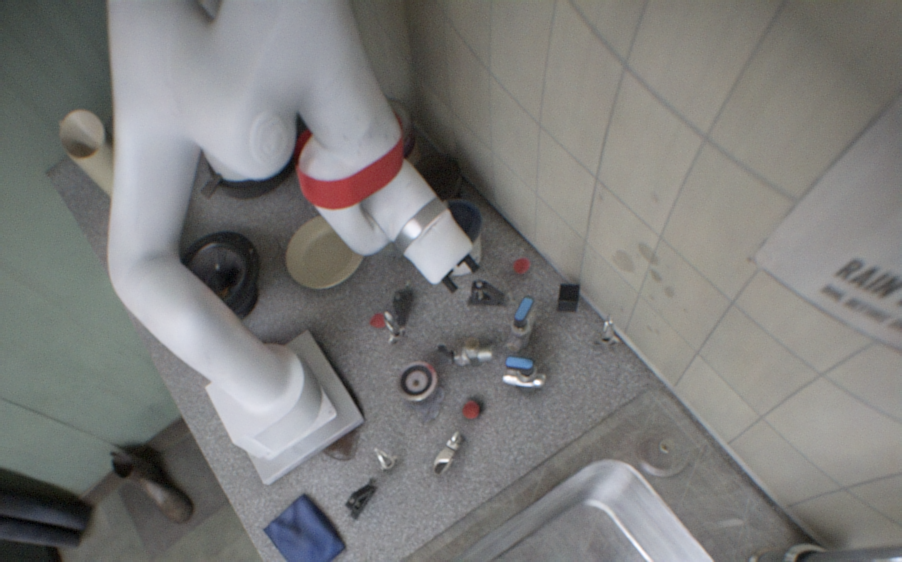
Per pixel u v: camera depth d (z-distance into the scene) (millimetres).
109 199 1005
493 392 733
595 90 481
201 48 424
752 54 379
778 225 404
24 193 1066
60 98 1000
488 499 705
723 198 429
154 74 455
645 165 475
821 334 431
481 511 700
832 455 501
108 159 907
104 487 1935
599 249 621
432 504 723
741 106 391
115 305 1353
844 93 356
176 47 432
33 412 1481
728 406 588
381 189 617
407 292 769
